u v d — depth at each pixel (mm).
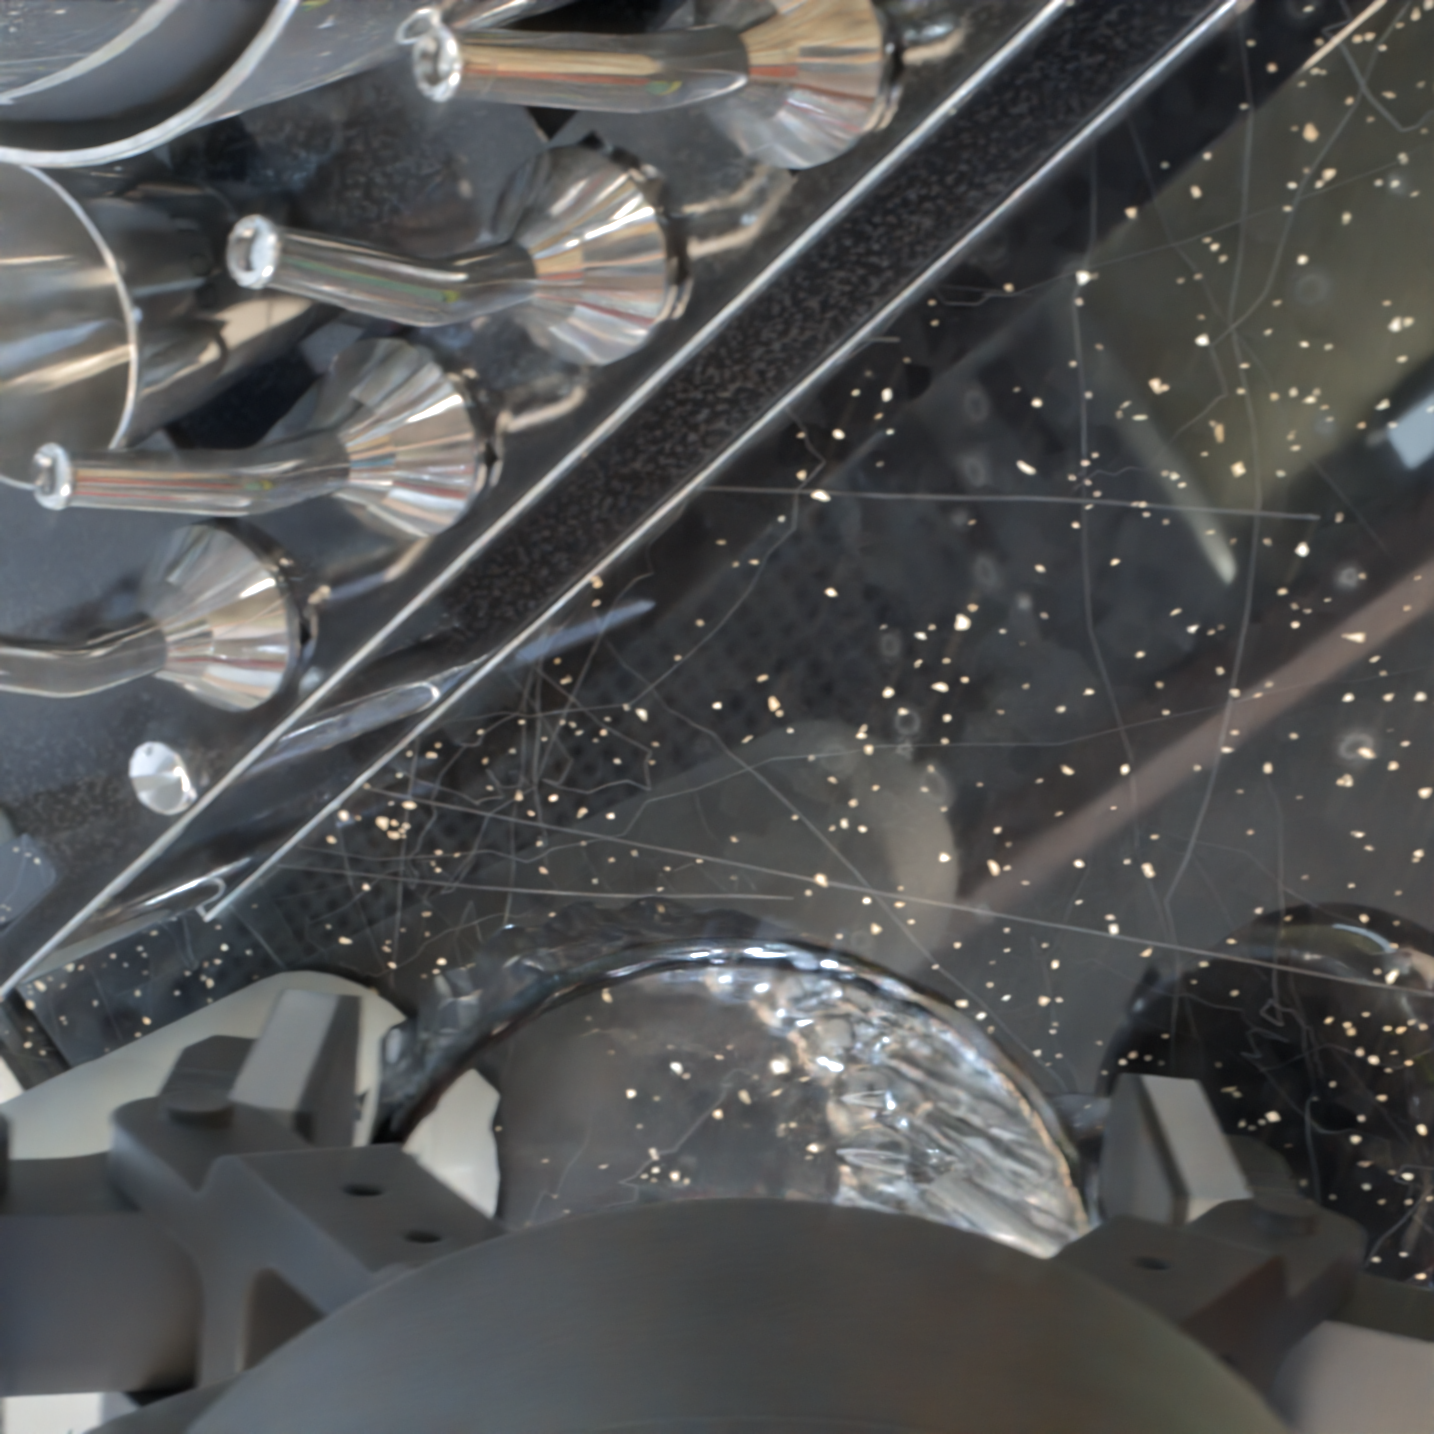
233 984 598
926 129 397
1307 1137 505
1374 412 454
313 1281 207
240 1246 217
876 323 481
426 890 568
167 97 330
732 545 511
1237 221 453
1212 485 470
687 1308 146
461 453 442
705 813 534
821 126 395
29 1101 530
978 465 486
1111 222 461
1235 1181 262
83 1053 623
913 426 488
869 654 507
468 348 440
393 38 346
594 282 414
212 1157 231
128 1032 615
